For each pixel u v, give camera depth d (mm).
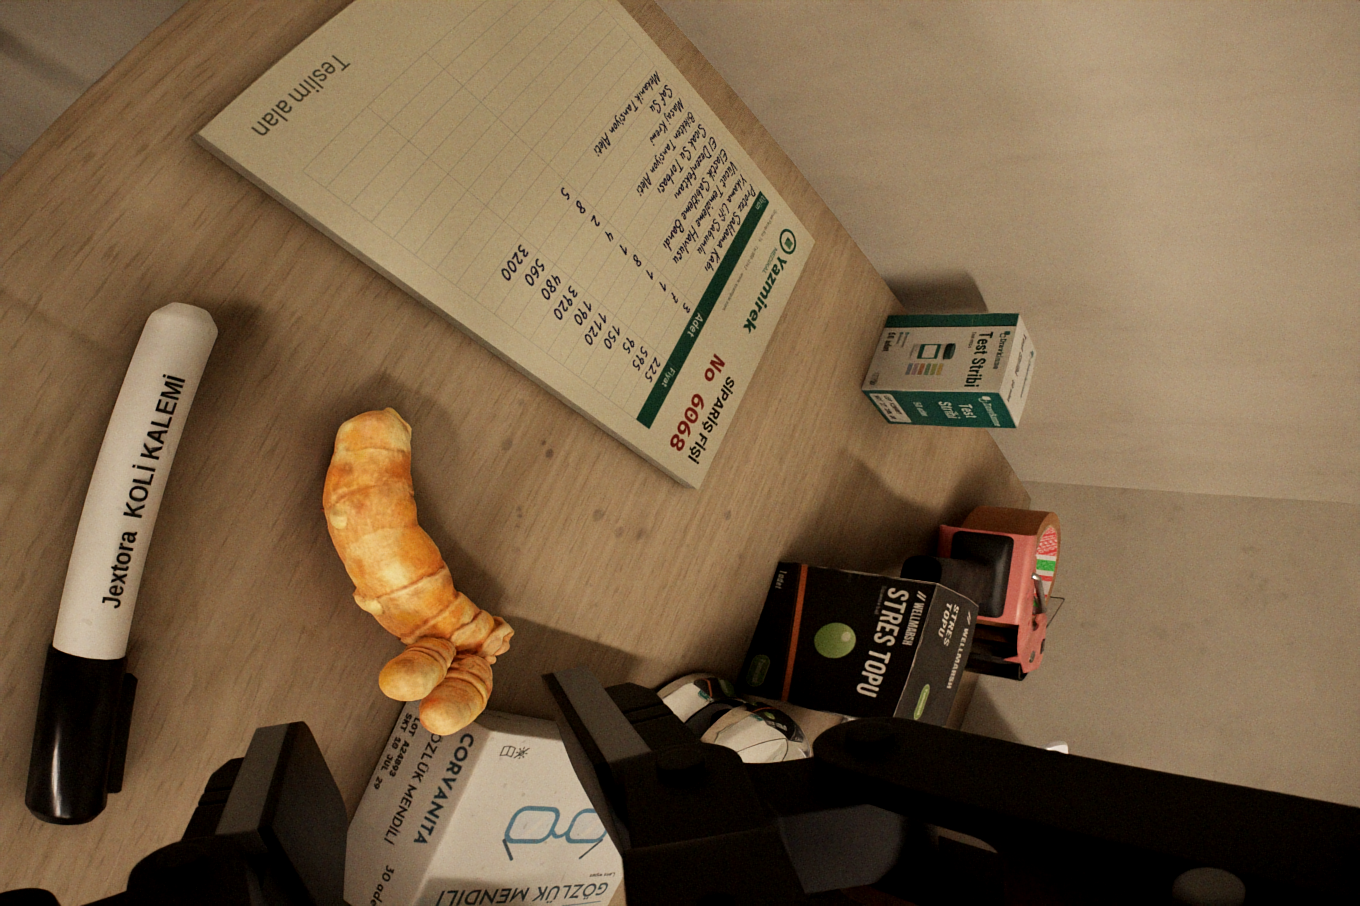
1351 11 188
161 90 146
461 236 208
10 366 131
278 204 173
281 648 181
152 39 143
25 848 129
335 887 84
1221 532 582
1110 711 555
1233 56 224
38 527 137
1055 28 244
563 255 237
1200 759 495
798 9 275
